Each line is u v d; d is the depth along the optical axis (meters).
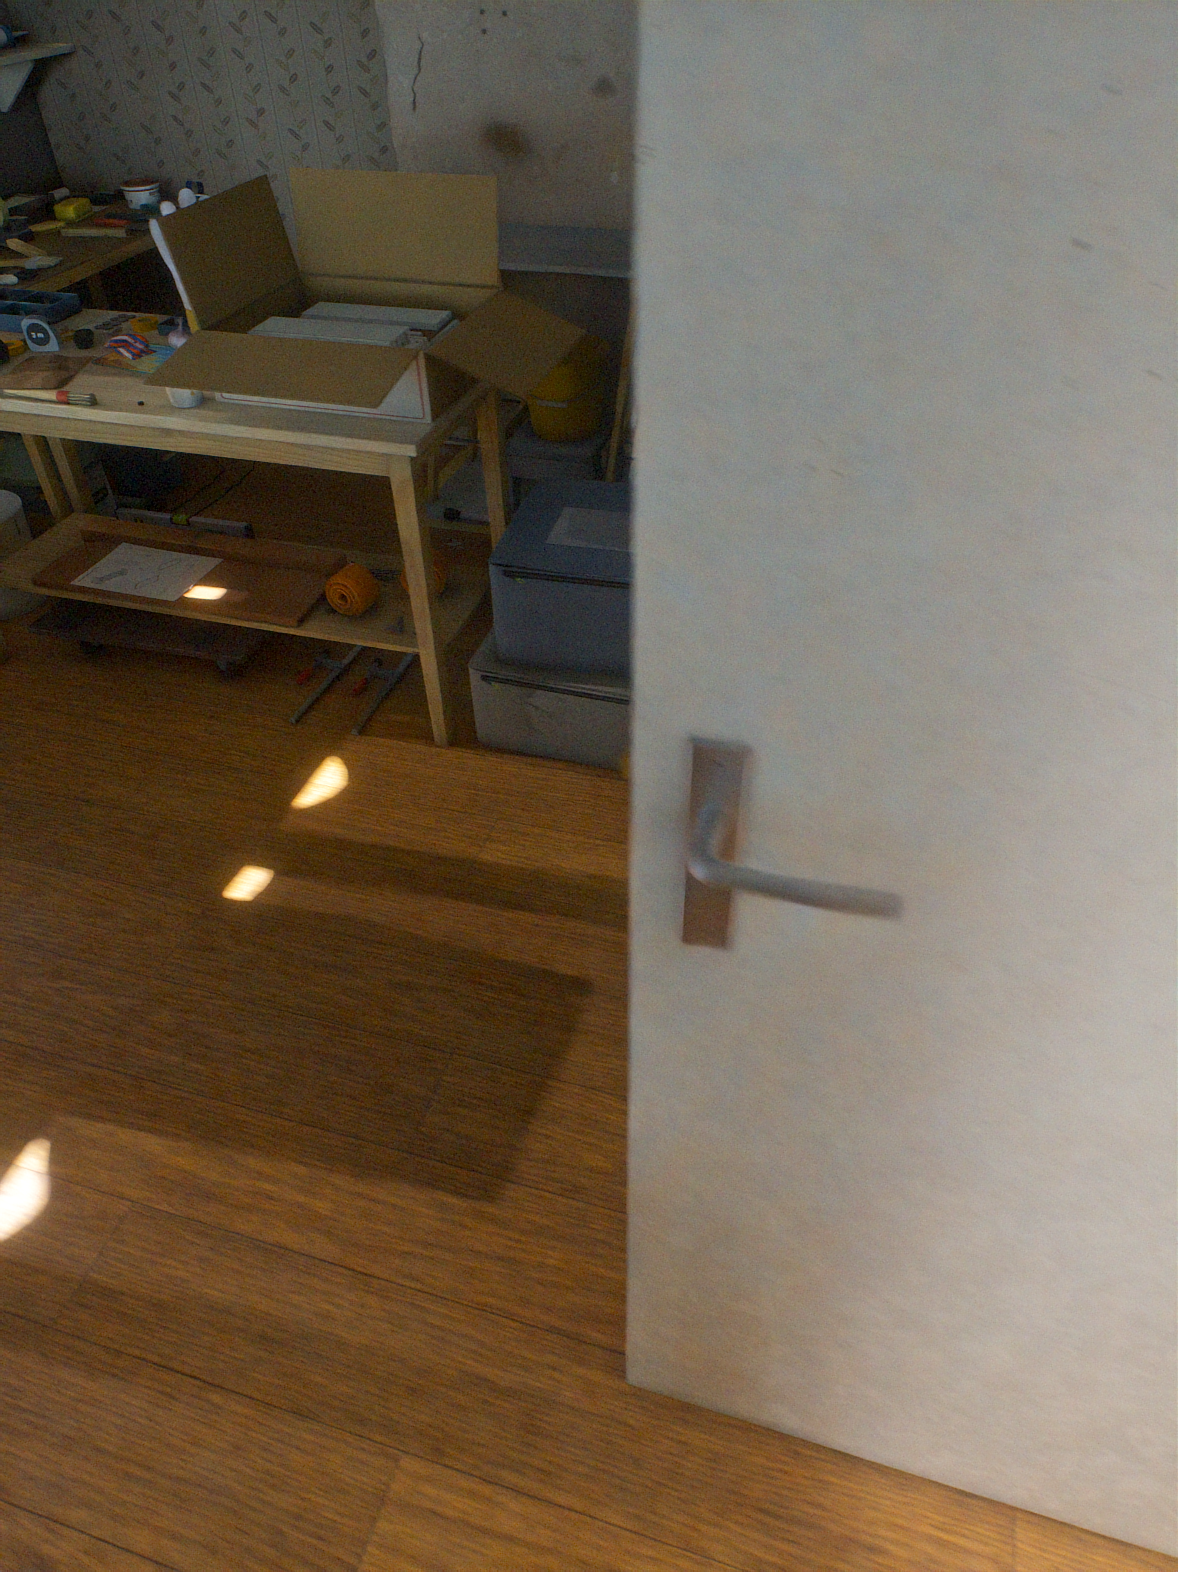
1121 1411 1.047
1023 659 0.556
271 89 3.146
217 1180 1.624
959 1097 0.805
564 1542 1.262
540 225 3.105
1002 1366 1.059
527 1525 1.276
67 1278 1.513
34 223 3.194
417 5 2.896
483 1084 1.744
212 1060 1.790
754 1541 1.259
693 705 0.639
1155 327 0.441
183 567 2.592
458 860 2.144
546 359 2.038
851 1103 0.850
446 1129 1.683
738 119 0.437
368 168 3.210
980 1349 1.050
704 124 0.441
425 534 2.103
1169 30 0.380
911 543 0.533
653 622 0.609
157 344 2.350
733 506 0.548
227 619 2.454
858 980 0.754
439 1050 1.796
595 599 2.124
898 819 0.649
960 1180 0.875
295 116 3.175
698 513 0.556
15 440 2.991
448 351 1.926
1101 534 0.502
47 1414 1.379
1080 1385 1.038
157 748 2.441
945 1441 1.214
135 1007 1.877
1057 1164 0.823
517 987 1.895
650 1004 0.844
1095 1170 0.814
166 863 2.153
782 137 0.436
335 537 3.213
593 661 2.225
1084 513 0.498
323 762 2.391
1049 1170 0.831
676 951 0.792
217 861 2.155
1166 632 0.524
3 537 2.768
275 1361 1.423
